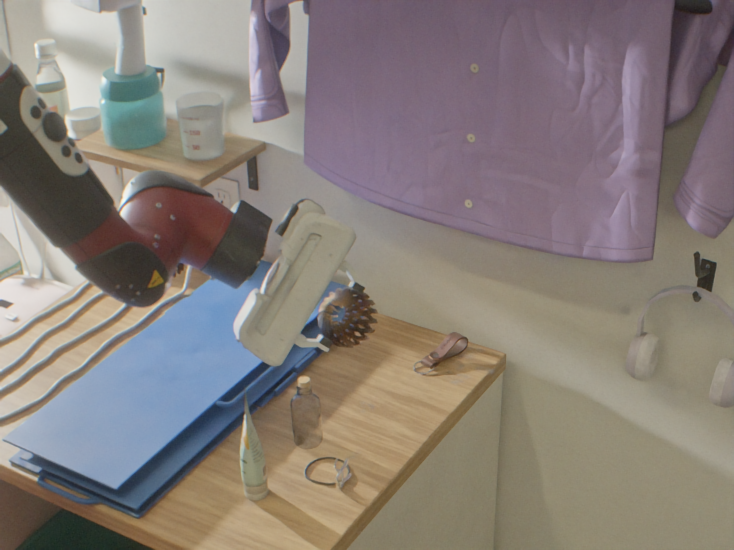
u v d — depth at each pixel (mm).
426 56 1320
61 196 1023
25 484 1346
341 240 1335
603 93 1268
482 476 1749
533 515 1866
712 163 1273
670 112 1260
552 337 1627
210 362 1493
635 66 1229
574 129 1310
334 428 1478
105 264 1094
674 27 1219
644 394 1628
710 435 1628
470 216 1445
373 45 1337
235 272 1273
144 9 1457
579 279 1548
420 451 1471
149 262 1129
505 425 1767
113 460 1319
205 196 1245
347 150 1444
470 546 1807
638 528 1794
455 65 1313
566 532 1861
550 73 1276
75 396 1404
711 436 1628
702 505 1714
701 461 1663
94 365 1525
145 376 1453
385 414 1513
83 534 1830
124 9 1418
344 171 1468
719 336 1519
